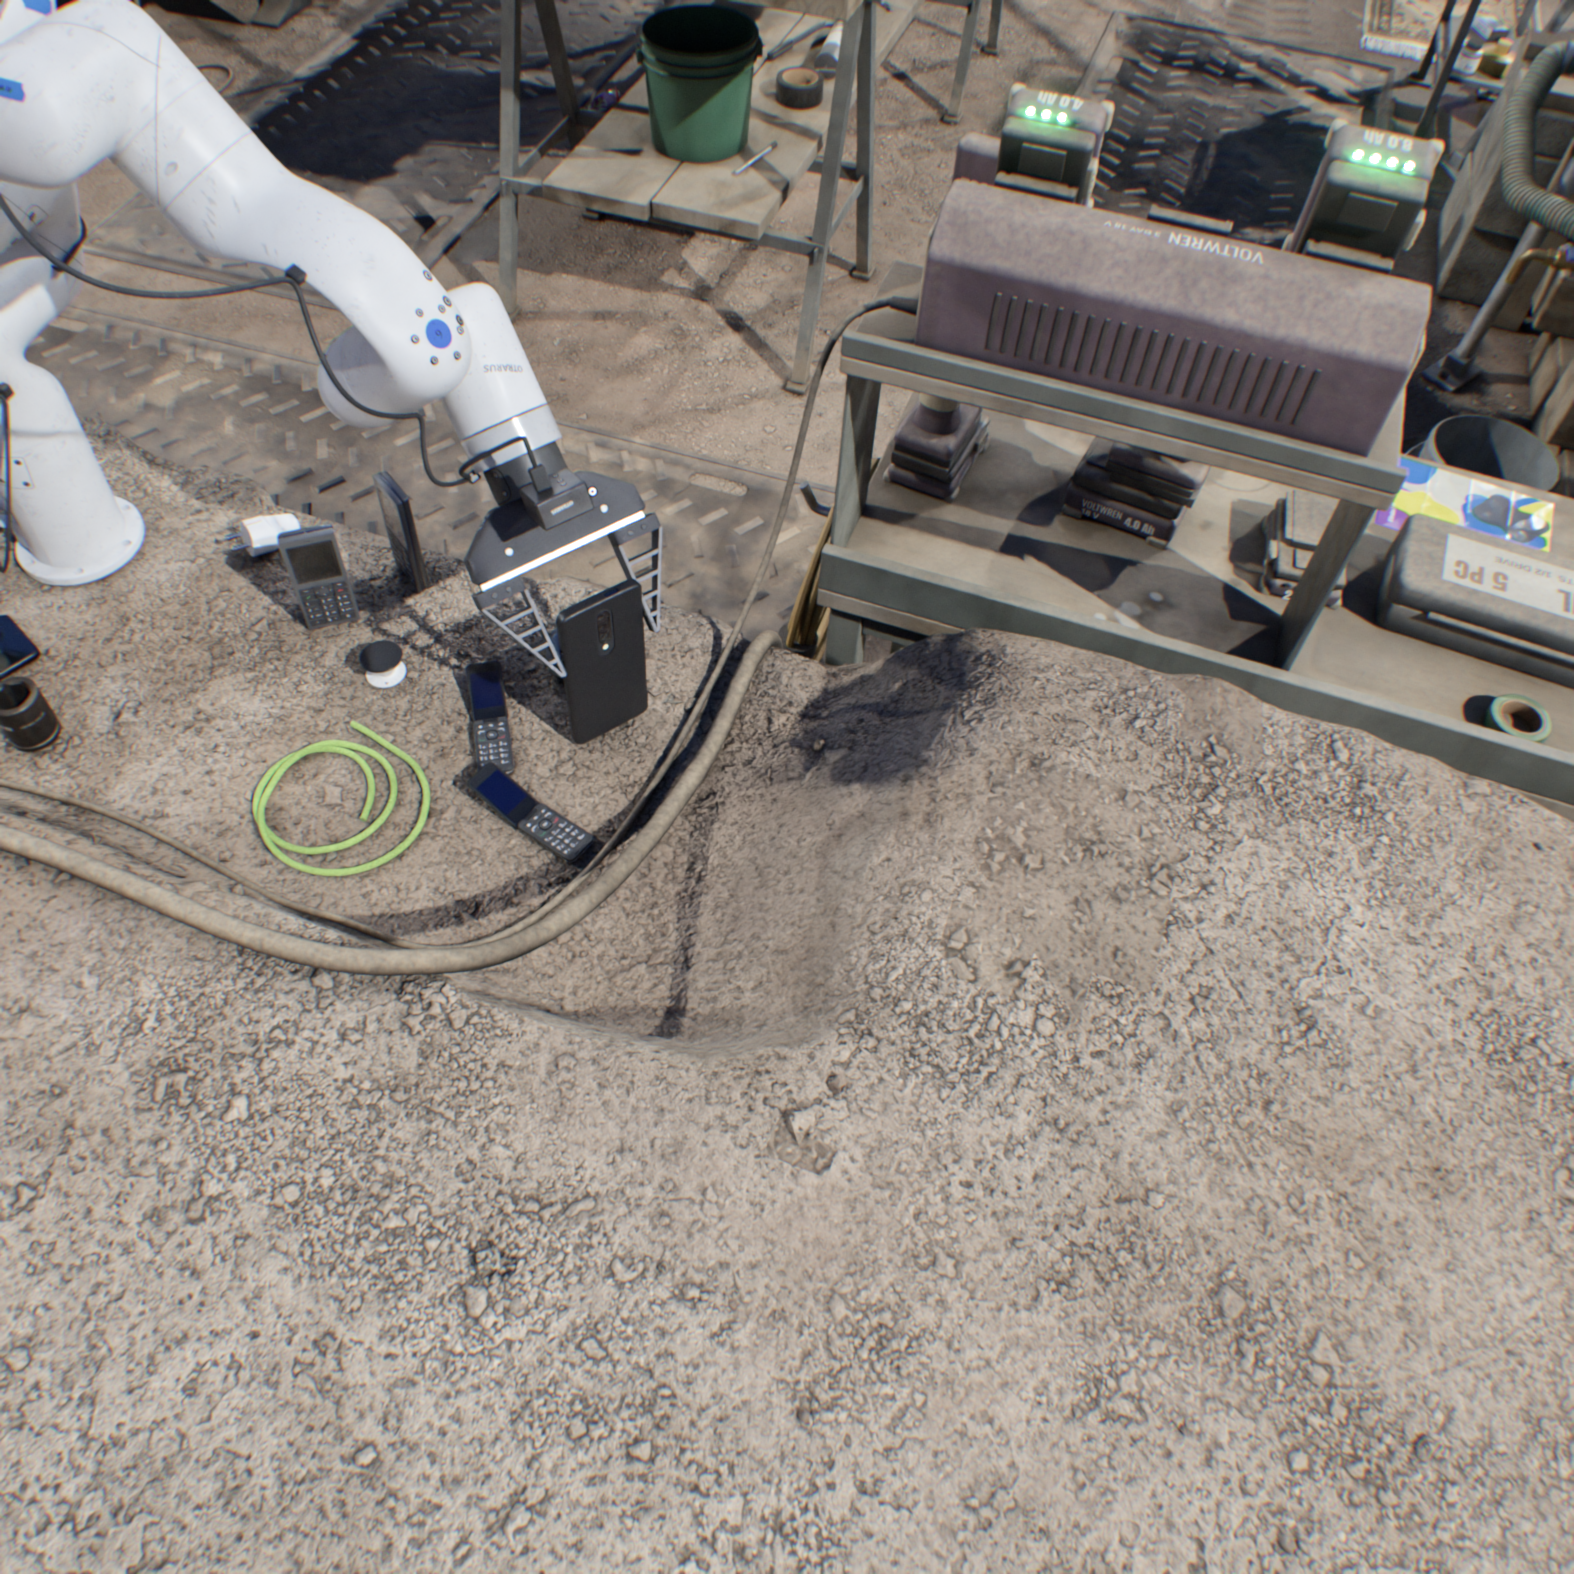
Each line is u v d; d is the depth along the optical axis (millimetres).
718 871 1043
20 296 1067
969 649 1077
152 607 1238
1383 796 947
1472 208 2956
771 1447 667
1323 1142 789
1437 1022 841
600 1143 775
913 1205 752
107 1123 775
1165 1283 737
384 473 1184
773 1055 821
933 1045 816
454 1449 671
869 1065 810
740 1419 675
